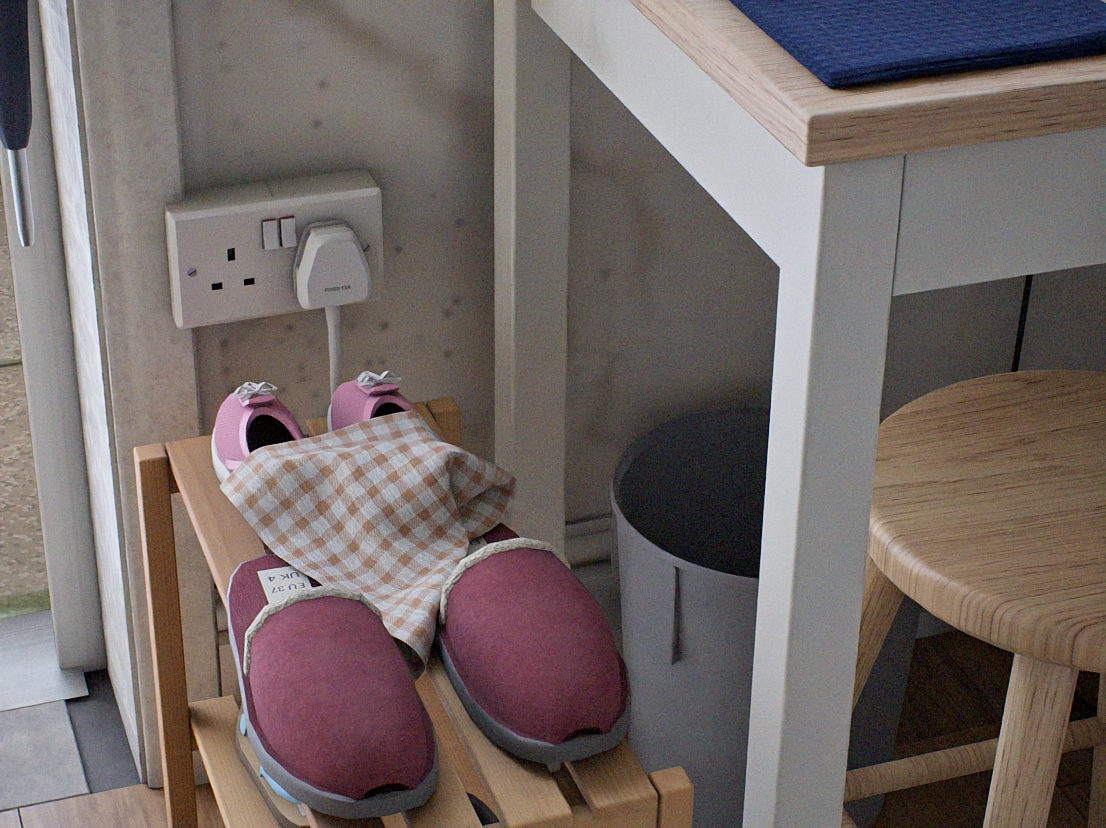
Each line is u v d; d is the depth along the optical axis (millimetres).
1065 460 1365
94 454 1746
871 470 1167
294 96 1562
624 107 1650
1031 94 1066
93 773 1811
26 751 1827
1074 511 1317
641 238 1707
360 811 1216
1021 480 1345
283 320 1641
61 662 1903
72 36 1490
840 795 1271
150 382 1611
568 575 1337
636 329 1744
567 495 1798
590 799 1253
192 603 1710
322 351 1664
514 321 1600
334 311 1588
